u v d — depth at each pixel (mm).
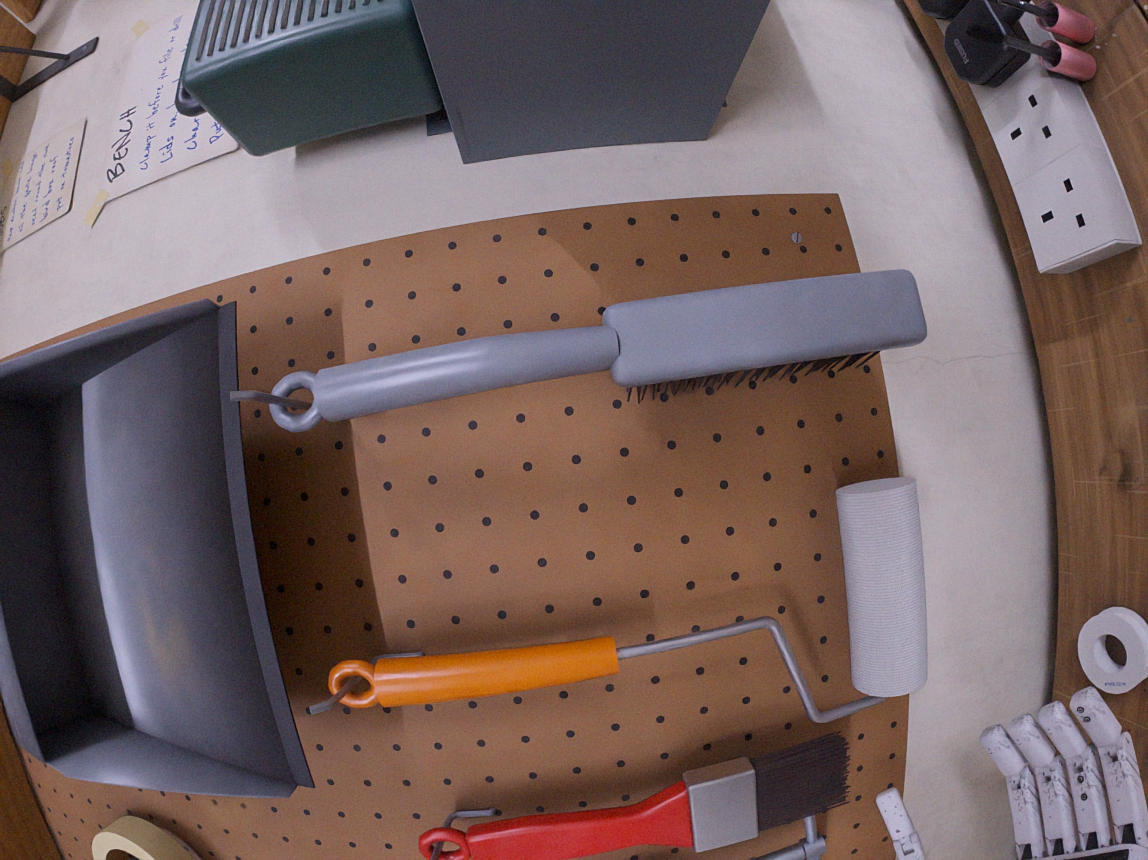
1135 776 109
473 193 291
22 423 206
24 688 172
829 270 266
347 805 241
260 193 289
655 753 247
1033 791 157
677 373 192
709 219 267
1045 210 211
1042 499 285
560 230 265
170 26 298
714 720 249
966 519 282
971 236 297
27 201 286
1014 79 199
